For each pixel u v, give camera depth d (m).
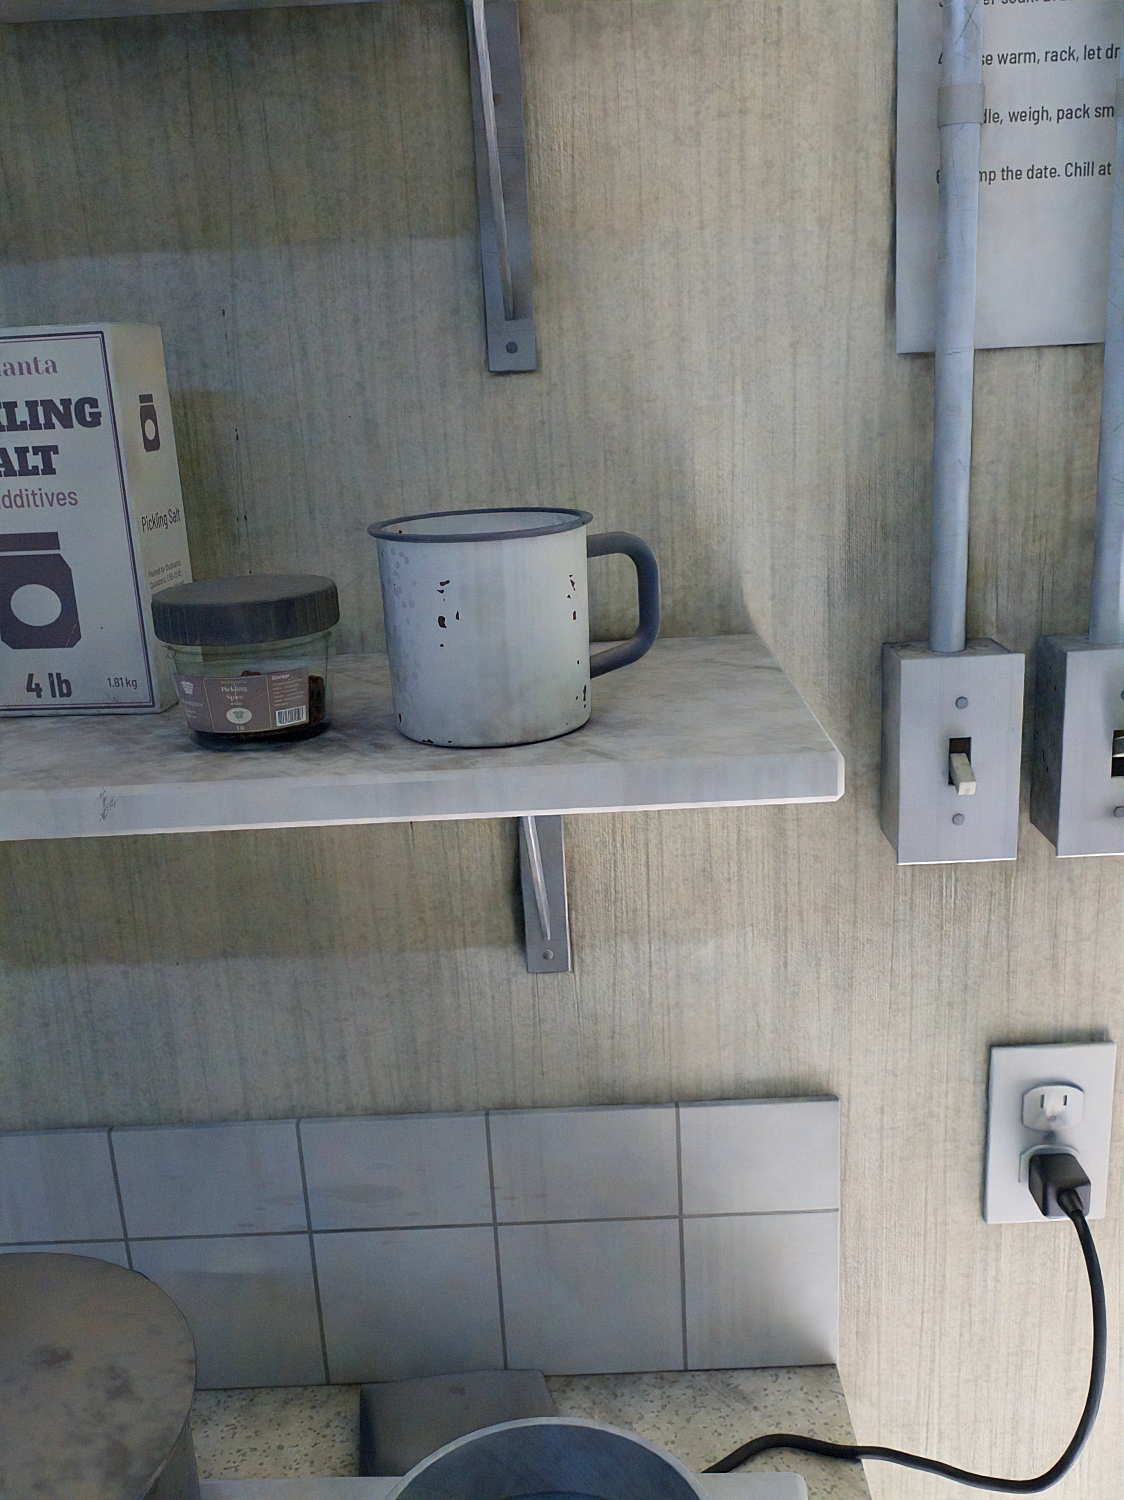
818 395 0.668
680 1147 0.775
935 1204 0.794
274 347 0.663
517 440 0.674
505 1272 0.798
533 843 0.598
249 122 0.635
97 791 0.494
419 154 0.638
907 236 0.642
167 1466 0.497
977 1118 0.778
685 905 0.743
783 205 0.644
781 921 0.745
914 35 0.621
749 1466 0.747
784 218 0.646
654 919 0.745
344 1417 0.797
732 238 0.648
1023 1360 0.824
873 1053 0.767
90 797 0.493
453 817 0.496
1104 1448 0.842
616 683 0.607
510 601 0.499
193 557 0.691
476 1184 0.782
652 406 0.670
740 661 0.637
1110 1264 0.805
